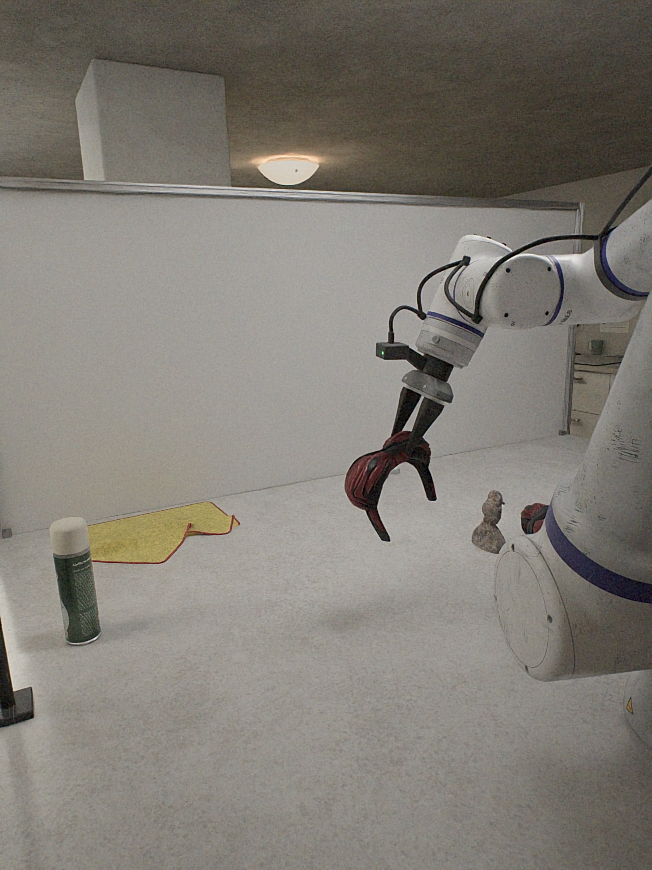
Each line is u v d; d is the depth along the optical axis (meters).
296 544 1.337
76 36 1.567
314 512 1.528
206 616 1.050
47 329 1.400
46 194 1.347
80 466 1.492
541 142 2.918
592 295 0.819
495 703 0.805
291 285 1.648
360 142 2.792
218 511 1.552
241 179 3.583
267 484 1.732
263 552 1.302
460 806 0.647
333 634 0.981
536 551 0.636
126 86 1.753
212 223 1.521
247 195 1.528
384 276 1.771
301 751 0.733
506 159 3.283
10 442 1.411
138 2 1.399
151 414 1.545
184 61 1.758
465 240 0.943
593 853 0.589
